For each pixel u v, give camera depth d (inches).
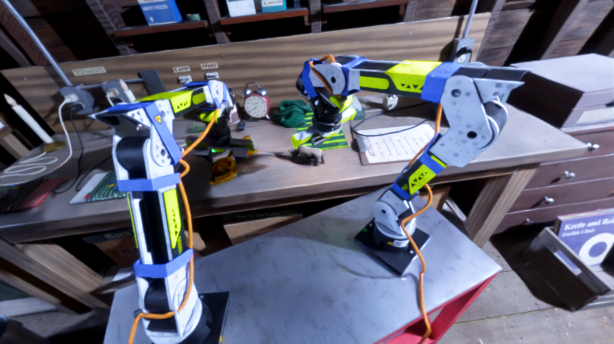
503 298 44.82
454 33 41.37
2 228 27.55
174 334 16.78
